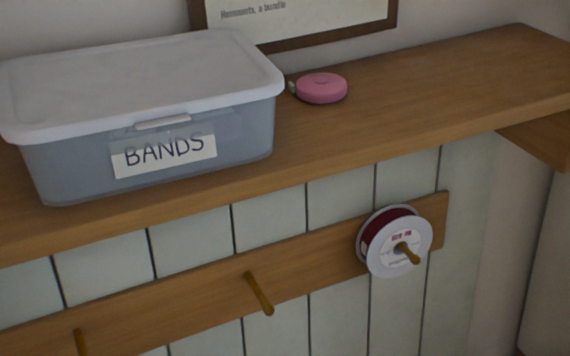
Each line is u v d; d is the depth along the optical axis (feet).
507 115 2.041
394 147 1.905
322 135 1.926
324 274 2.835
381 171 2.708
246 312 2.743
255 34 2.127
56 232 1.571
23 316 2.311
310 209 2.643
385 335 3.290
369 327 3.209
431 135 1.945
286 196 2.553
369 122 1.985
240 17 2.076
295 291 2.810
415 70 2.293
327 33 2.245
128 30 2.001
